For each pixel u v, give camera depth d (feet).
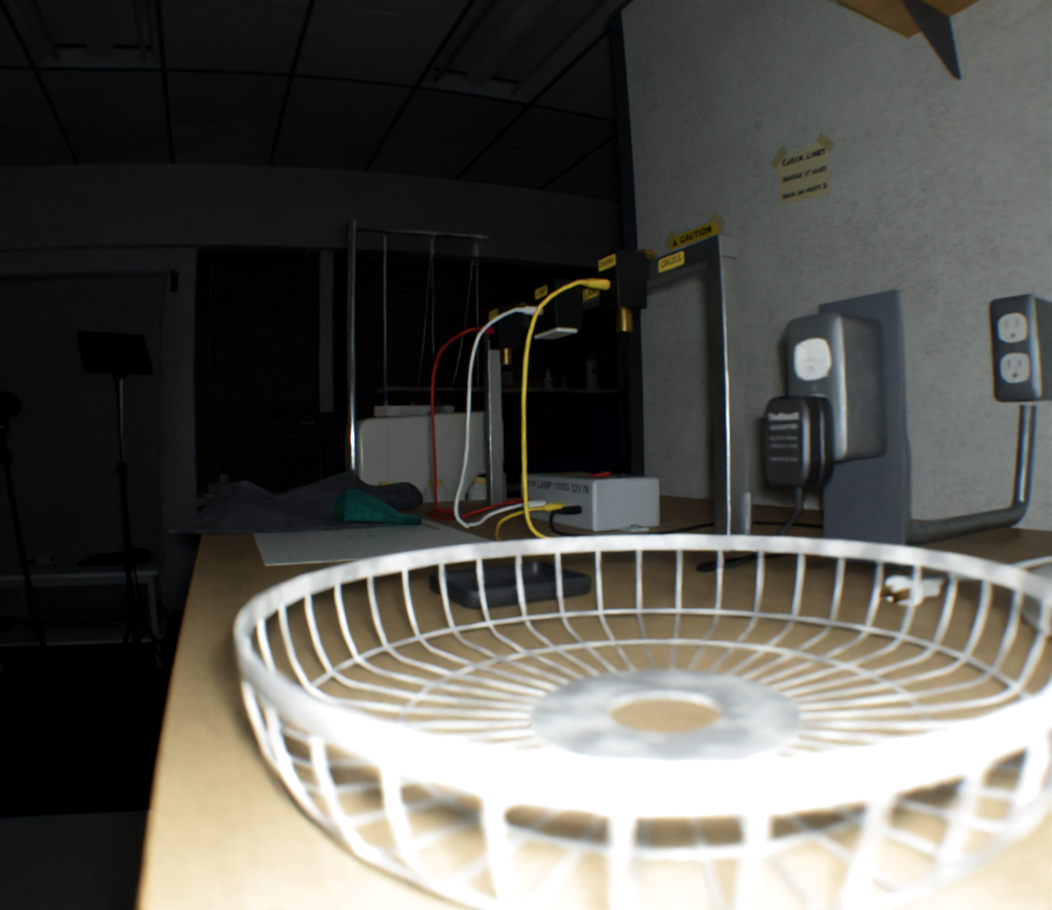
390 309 14.322
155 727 7.428
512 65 10.332
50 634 9.448
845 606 1.213
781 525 2.445
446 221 14.603
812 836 0.466
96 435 11.617
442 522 2.842
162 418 12.441
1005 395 1.930
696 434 3.754
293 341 13.553
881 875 0.390
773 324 3.170
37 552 11.169
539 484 2.816
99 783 5.840
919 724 0.642
